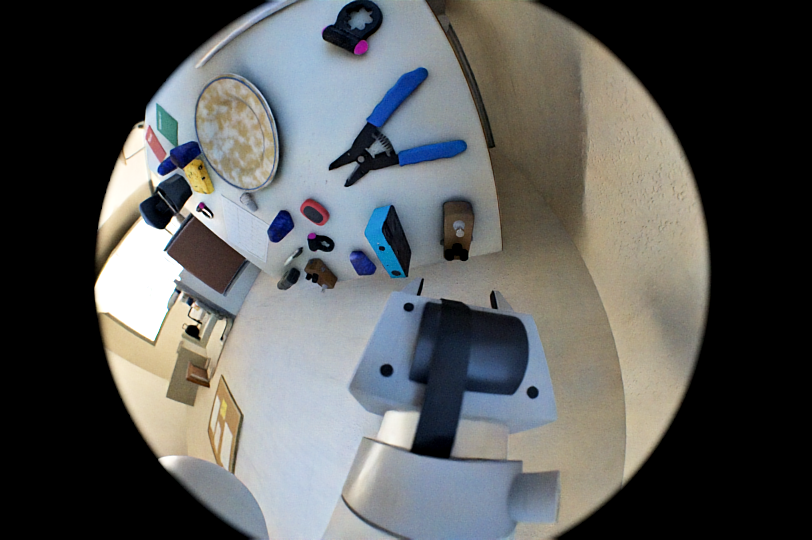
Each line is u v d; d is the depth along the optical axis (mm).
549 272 246
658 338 57
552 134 188
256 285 1126
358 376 65
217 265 600
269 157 168
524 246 299
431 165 186
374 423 236
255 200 250
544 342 196
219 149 149
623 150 68
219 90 72
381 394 59
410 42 73
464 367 54
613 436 66
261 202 254
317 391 324
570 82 80
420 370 61
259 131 142
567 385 146
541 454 110
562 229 271
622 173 83
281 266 449
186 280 703
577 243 230
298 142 167
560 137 170
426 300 105
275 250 383
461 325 65
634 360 86
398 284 403
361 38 65
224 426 369
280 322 580
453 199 221
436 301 104
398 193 226
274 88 102
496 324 66
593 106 74
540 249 278
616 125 60
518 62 139
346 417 261
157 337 1125
